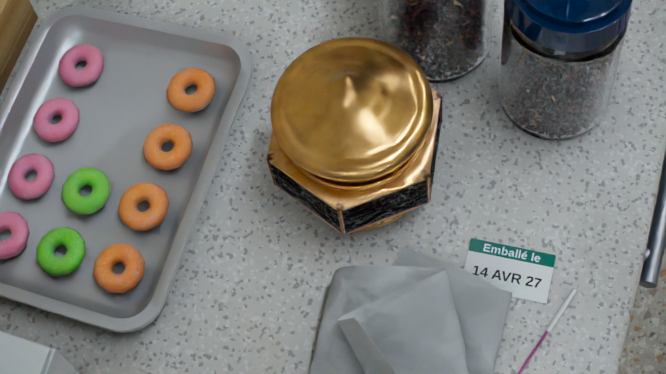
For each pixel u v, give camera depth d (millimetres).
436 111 626
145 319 628
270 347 633
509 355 617
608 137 668
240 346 635
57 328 650
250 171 682
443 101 689
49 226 678
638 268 632
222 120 678
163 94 710
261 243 661
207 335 640
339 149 588
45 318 654
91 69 709
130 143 697
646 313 1542
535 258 639
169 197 678
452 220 655
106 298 654
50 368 574
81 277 661
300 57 618
